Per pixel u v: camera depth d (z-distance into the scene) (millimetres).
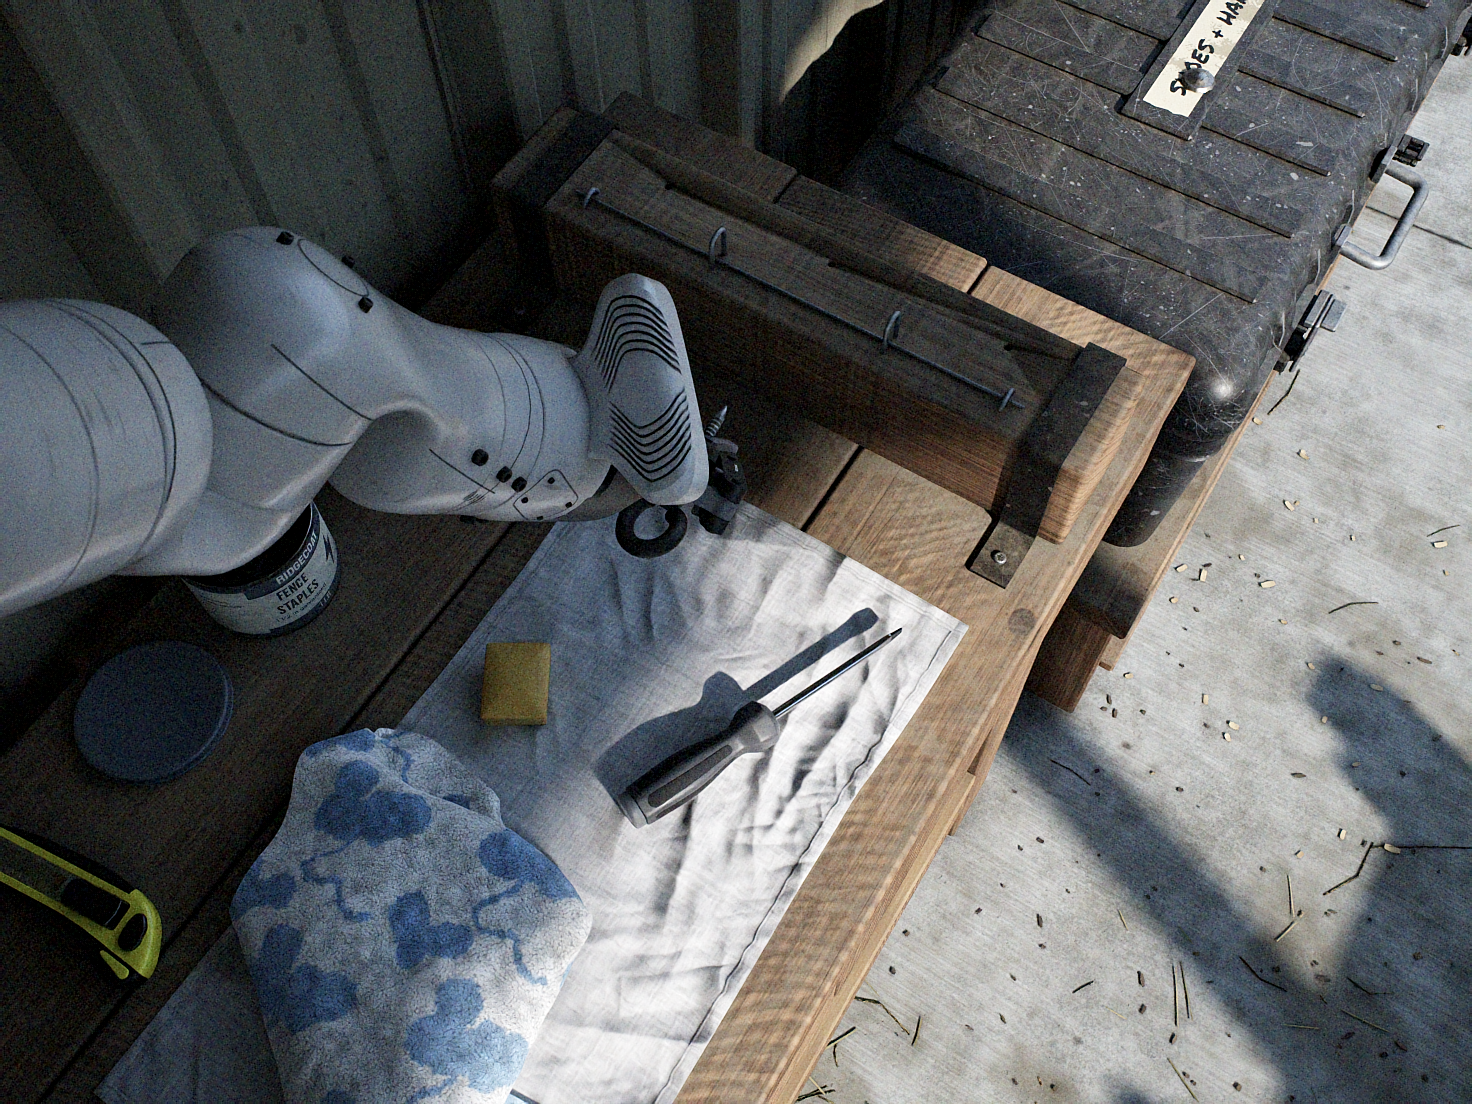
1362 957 1631
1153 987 1617
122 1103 768
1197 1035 1591
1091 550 1032
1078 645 1633
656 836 836
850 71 1662
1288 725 1769
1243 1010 1604
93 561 322
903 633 899
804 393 954
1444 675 1800
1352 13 1407
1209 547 1894
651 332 541
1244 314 1228
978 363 892
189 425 344
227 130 836
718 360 983
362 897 784
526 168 978
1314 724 1770
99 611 946
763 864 827
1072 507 884
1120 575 1470
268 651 900
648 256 939
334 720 876
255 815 847
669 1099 765
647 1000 790
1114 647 1720
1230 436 1552
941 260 1049
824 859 829
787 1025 784
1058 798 1727
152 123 788
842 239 943
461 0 949
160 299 402
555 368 541
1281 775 1738
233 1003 793
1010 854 1694
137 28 750
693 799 846
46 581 307
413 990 758
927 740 864
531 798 848
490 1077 744
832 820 839
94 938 795
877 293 921
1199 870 1682
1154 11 1405
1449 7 1417
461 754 863
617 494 593
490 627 904
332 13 868
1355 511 1919
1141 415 979
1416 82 1377
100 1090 772
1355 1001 1607
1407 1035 1589
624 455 548
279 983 766
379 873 793
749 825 838
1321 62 1375
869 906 815
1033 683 1769
